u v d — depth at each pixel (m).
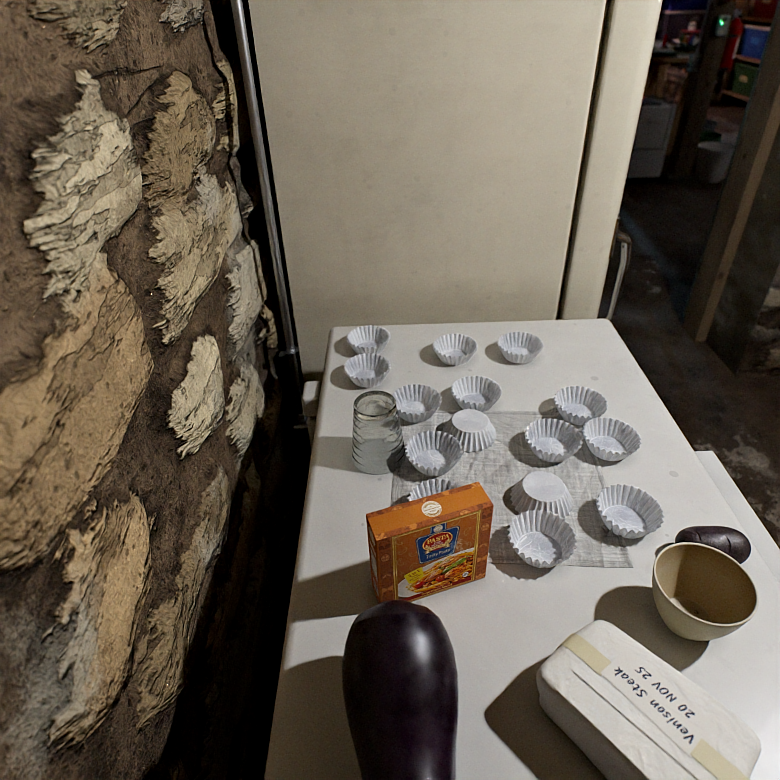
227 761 0.887
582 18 0.938
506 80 0.992
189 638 0.783
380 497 0.783
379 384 0.995
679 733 0.477
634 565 0.684
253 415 1.117
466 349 1.071
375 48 0.960
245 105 1.095
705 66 4.122
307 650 0.608
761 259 2.244
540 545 0.709
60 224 0.469
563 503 0.740
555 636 0.614
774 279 2.175
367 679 0.480
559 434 0.866
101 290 0.547
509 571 0.682
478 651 0.603
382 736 0.460
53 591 0.476
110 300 0.560
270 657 1.188
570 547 0.682
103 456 0.523
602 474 0.806
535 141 1.053
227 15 1.053
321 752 0.528
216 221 0.915
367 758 0.464
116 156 0.565
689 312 2.714
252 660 1.022
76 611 0.489
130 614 0.578
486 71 0.983
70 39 0.501
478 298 1.244
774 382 2.402
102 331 0.534
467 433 0.844
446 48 0.961
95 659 0.509
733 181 2.327
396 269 1.200
